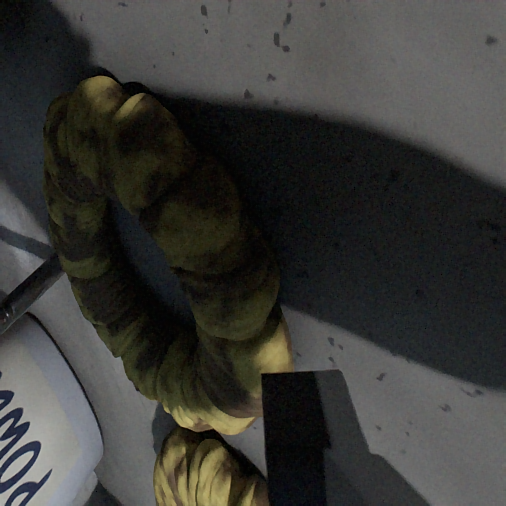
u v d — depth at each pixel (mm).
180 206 97
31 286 202
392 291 82
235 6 93
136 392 203
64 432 252
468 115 63
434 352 78
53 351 278
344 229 87
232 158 106
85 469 261
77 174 126
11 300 195
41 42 165
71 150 124
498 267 65
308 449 52
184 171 102
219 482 138
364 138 78
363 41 73
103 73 139
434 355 78
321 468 51
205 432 161
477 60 60
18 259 288
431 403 82
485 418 74
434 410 82
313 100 84
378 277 83
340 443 51
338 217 87
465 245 68
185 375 121
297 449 52
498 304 67
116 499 309
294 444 52
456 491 83
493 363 70
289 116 90
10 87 203
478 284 68
